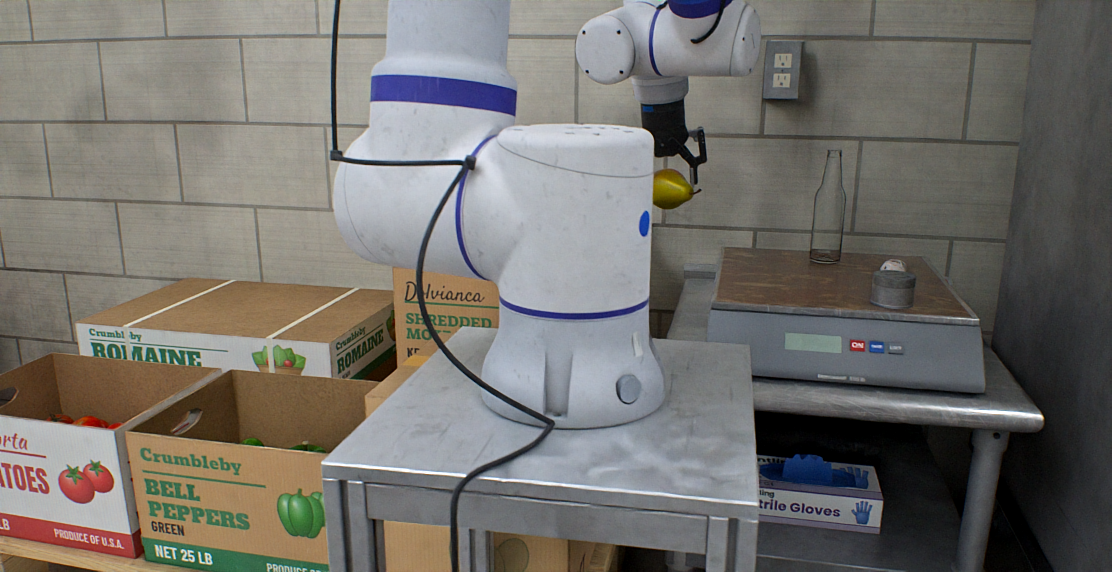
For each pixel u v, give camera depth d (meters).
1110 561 1.092
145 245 2.198
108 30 2.058
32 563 1.541
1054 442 1.333
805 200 1.831
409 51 0.868
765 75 1.734
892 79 1.732
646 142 0.809
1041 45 1.499
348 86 1.971
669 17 1.218
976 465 1.264
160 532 1.395
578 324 0.816
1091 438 1.189
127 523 1.405
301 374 1.687
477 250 0.847
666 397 0.908
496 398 0.856
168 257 2.193
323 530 1.325
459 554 1.200
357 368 1.783
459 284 1.619
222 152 2.082
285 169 2.060
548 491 0.724
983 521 1.276
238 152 2.073
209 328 1.735
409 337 1.670
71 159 2.177
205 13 1.995
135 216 2.181
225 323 1.769
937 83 1.716
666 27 1.220
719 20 1.144
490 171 0.830
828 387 1.255
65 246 2.252
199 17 2.001
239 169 2.085
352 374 1.762
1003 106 1.702
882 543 1.397
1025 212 1.552
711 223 1.884
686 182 1.481
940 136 1.742
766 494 1.446
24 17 2.096
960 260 1.799
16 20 2.103
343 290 2.029
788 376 1.272
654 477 0.733
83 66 2.098
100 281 2.257
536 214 0.796
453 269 0.895
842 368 1.257
